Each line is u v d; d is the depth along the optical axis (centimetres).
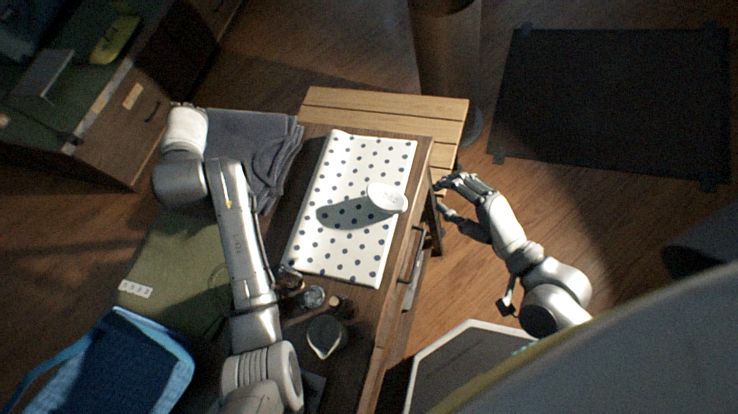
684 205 139.1
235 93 222.6
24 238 212.0
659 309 10.4
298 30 233.4
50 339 179.7
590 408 9.4
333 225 78.3
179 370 64.1
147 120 199.1
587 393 9.6
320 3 239.6
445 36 119.1
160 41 199.7
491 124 172.7
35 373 54.7
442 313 142.9
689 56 163.3
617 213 143.3
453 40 119.4
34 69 181.9
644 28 175.0
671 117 153.8
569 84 171.4
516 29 192.2
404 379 136.4
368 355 66.0
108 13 206.4
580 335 11.6
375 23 219.7
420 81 145.4
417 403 109.3
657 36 171.1
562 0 193.6
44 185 227.1
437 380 110.5
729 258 15.1
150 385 62.2
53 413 57.2
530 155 161.2
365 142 85.3
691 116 152.1
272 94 214.9
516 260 55.3
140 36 190.5
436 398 108.7
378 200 74.8
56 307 186.8
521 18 195.1
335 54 216.5
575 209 147.6
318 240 77.3
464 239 153.0
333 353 67.6
